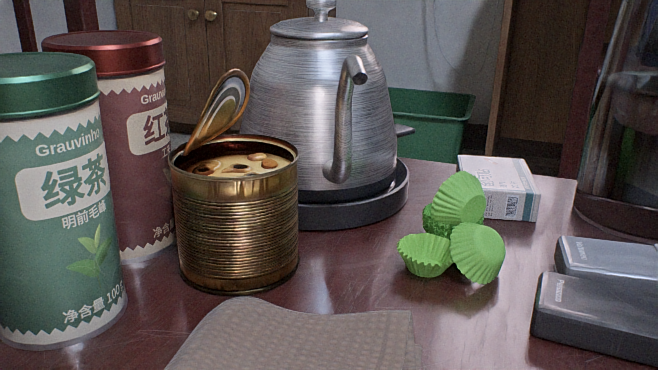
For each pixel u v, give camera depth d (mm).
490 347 323
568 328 318
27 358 308
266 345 299
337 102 387
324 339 306
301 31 435
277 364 287
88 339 323
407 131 564
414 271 390
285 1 1726
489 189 467
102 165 311
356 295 368
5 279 298
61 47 343
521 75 1837
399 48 1957
